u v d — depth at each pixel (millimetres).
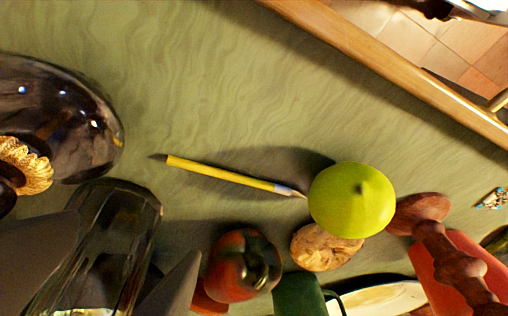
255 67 151
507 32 860
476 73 958
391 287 434
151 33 133
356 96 171
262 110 172
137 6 124
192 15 129
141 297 223
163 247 283
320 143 197
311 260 284
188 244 283
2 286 56
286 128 184
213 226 263
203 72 150
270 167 210
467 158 225
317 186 184
